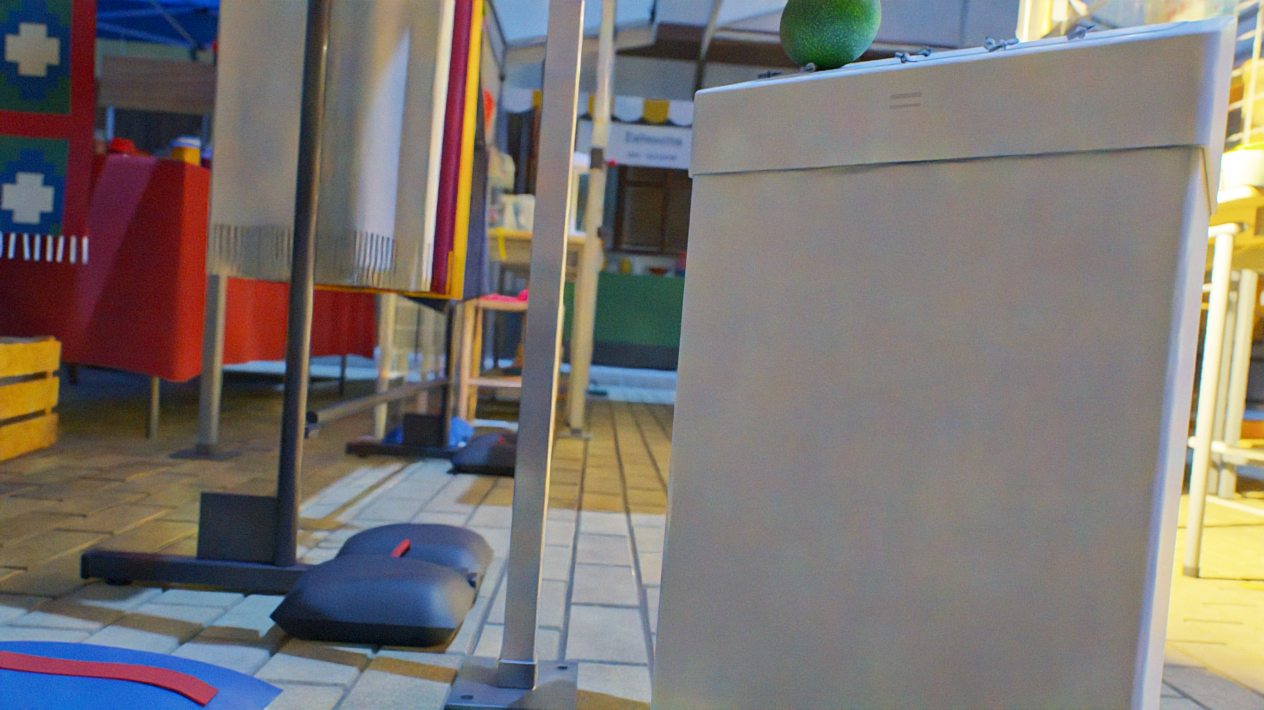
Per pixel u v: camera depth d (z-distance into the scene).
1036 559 0.475
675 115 6.210
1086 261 0.462
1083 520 0.462
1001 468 0.486
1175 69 0.437
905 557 0.516
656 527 1.634
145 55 7.812
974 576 0.493
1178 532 1.964
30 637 0.893
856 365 0.535
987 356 0.491
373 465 2.096
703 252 0.600
